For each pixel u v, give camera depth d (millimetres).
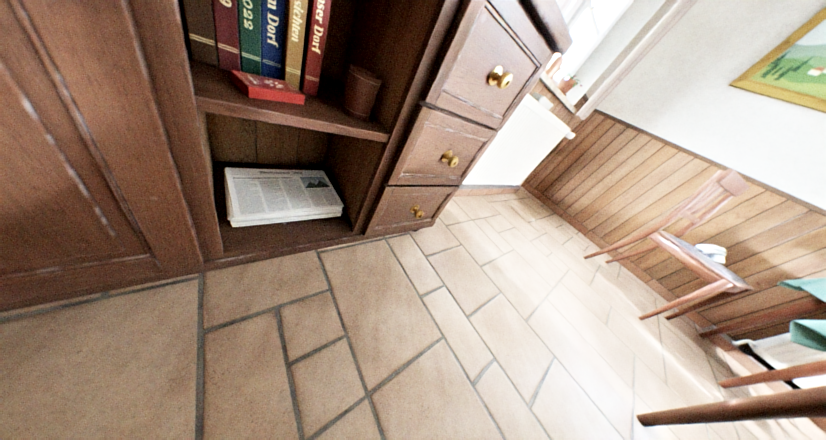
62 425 302
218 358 415
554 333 873
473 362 632
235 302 494
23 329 347
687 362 1148
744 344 1465
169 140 278
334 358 494
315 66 416
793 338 555
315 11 360
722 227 1493
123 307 412
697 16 1503
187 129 279
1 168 211
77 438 299
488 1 347
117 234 312
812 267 1269
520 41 444
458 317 729
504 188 1886
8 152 207
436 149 563
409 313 662
